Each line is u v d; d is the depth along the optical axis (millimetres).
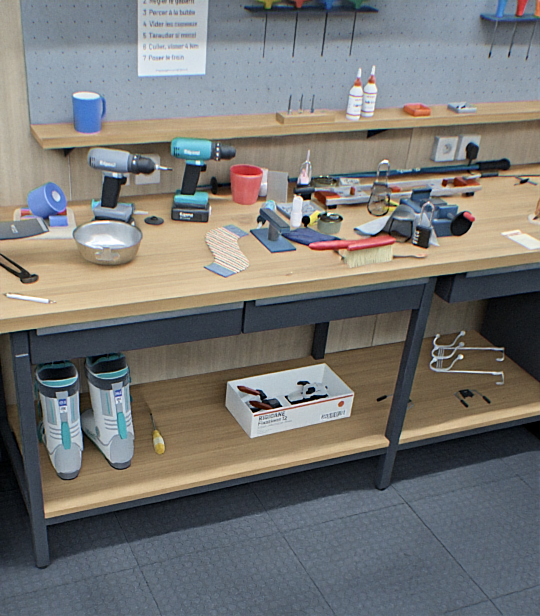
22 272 2186
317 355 3305
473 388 3234
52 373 2460
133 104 2507
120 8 2337
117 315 2132
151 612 2529
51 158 2522
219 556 2737
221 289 2215
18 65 2336
